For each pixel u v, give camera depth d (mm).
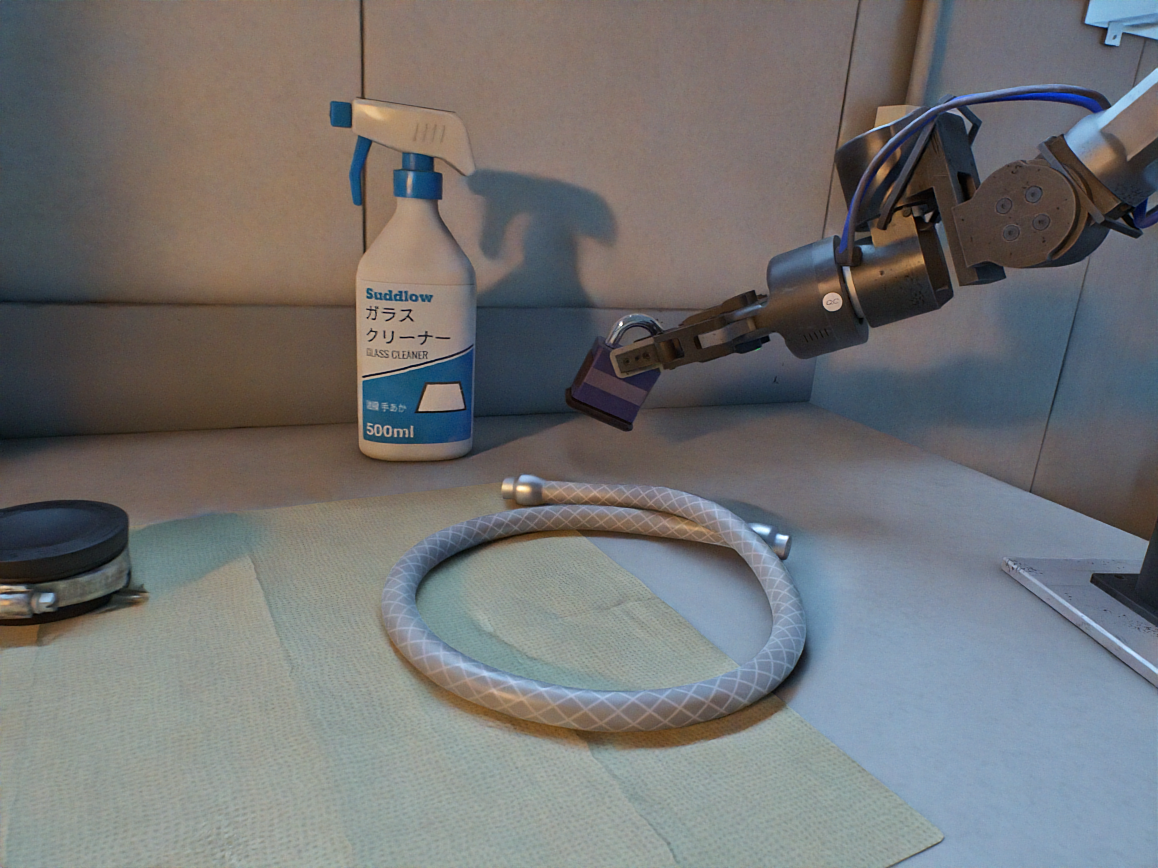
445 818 275
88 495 513
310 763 294
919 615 441
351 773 291
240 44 599
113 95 578
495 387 742
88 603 378
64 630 366
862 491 626
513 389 749
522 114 696
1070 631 436
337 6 617
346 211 664
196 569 430
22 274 589
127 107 583
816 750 324
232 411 656
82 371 605
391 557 459
